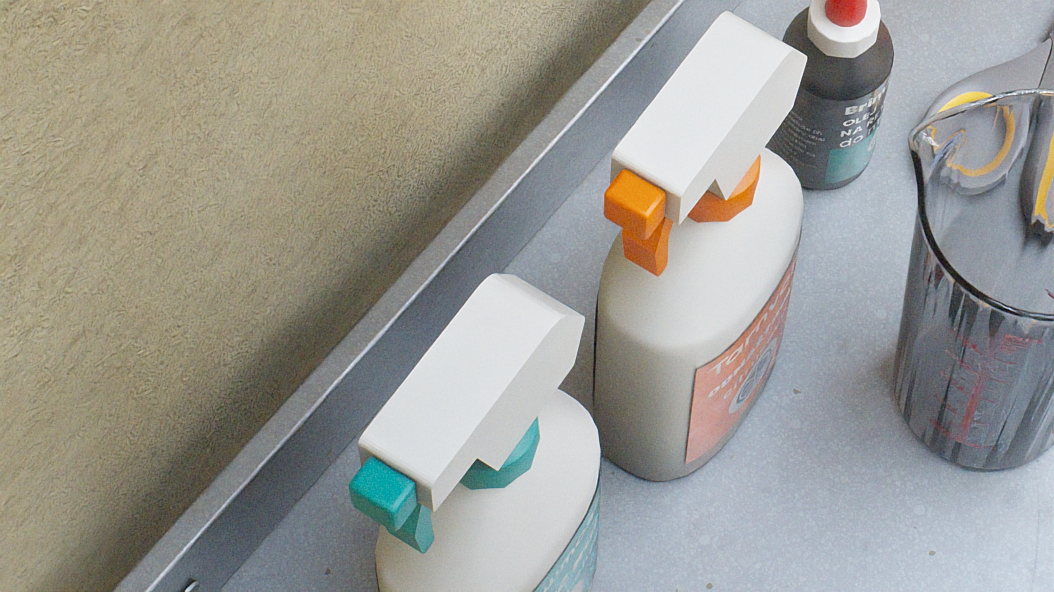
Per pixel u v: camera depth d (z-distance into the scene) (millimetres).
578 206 1107
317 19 899
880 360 1086
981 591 1041
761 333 996
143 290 901
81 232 836
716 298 936
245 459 972
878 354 1088
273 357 1041
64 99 778
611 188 839
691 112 854
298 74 911
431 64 1012
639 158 843
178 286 924
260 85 890
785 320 1051
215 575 992
